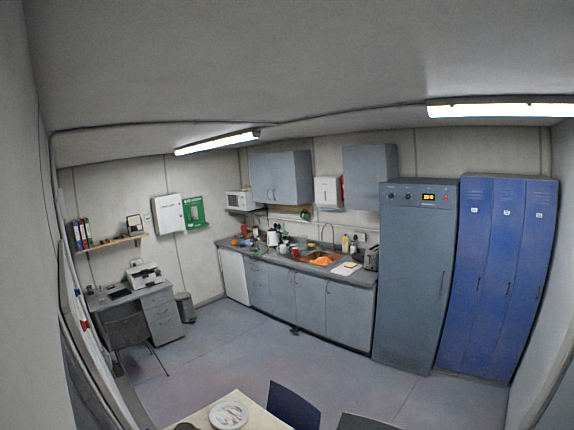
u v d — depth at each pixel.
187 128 1.466
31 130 0.330
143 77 0.532
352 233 2.958
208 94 0.803
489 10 0.255
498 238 1.514
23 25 0.180
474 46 0.399
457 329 1.807
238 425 1.048
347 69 0.651
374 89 0.874
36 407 0.077
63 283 0.399
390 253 2.075
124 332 2.005
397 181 2.059
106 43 0.324
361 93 0.943
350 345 2.500
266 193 3.355
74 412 0.144
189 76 0.598
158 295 2.746
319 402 1.918
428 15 0.317
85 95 0.531
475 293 1.680
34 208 0.301
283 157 3.047
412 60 0.547
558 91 0.547
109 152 1.932
